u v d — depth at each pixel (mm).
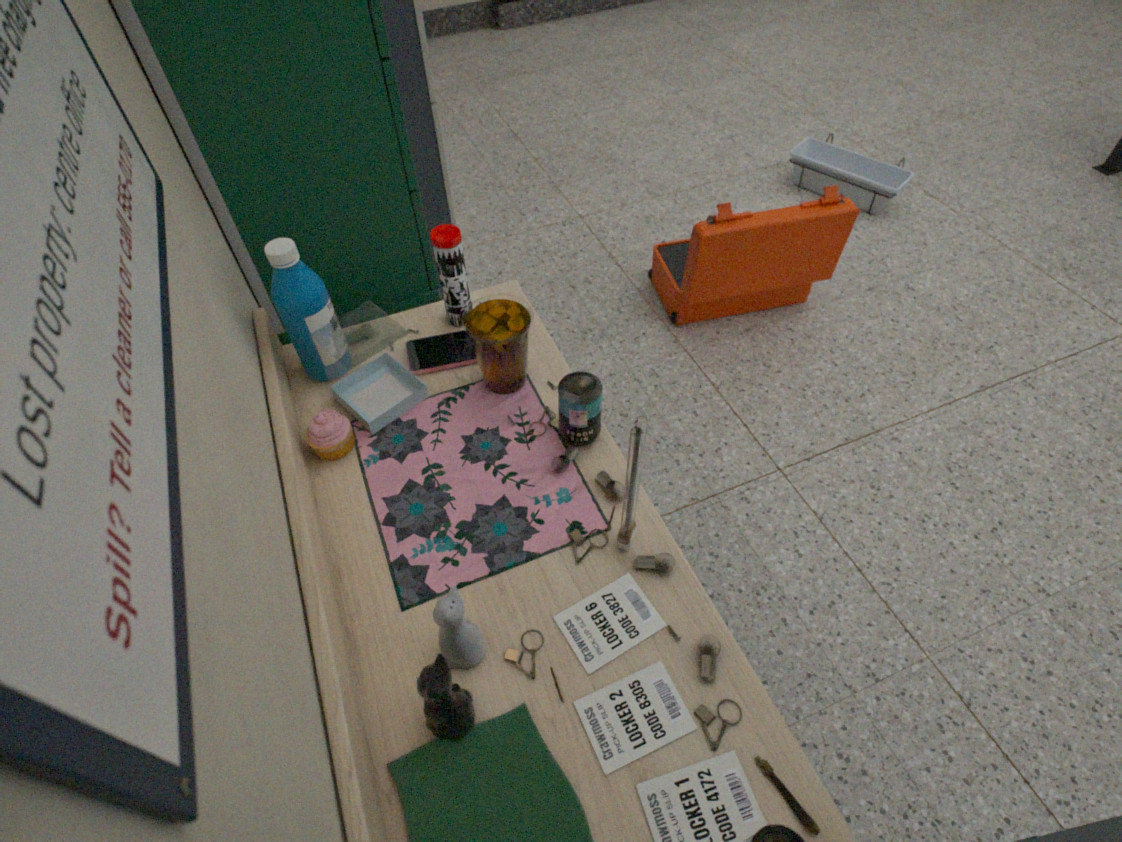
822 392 2197
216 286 800
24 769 210
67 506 278
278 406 850
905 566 1787
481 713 677
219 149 885
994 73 3677
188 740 315
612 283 2595
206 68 813
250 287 1071
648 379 2258
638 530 808
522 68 3900
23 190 338
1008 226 2759
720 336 2384
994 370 2238
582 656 709
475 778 635
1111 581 1742
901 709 1553
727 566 1802
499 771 638
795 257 2178
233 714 407
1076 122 3300
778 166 3116
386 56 901
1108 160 2981
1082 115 3344
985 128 3288
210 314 716
